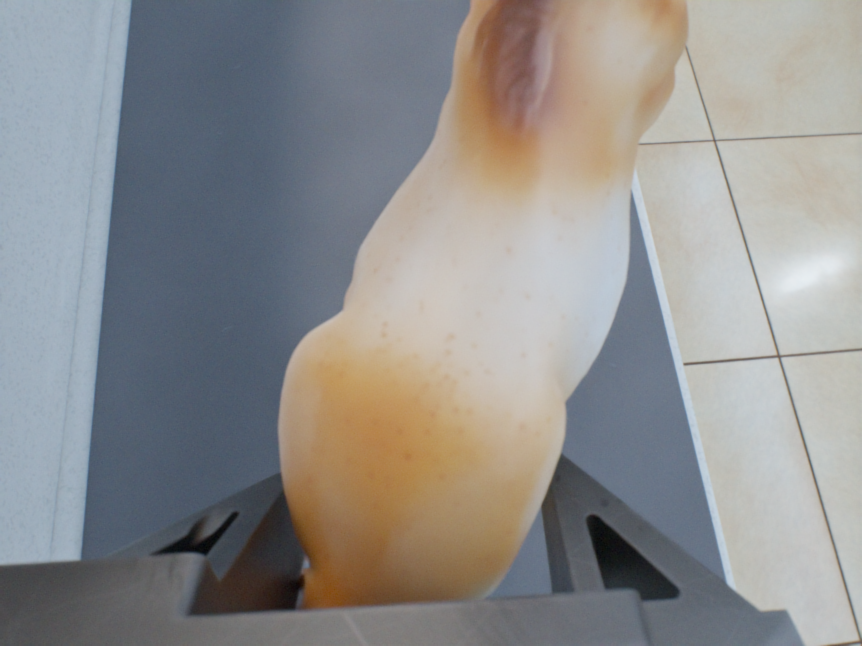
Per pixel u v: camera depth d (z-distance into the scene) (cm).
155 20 39.4
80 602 7.5
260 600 9.9
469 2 41.0
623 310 33.7
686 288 126.8
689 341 122.7
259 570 10.0
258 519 10.4
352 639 6.9
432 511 9.1
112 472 29.6
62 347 31.0
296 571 12.1
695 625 9.1
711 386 119.7
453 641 6.8
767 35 152.0
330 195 35.4
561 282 9.6
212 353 31.9
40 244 29.6
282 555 11.3
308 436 9.7
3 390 26.0
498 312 9.3
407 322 9.3
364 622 7.0
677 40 10.8
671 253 129.5
